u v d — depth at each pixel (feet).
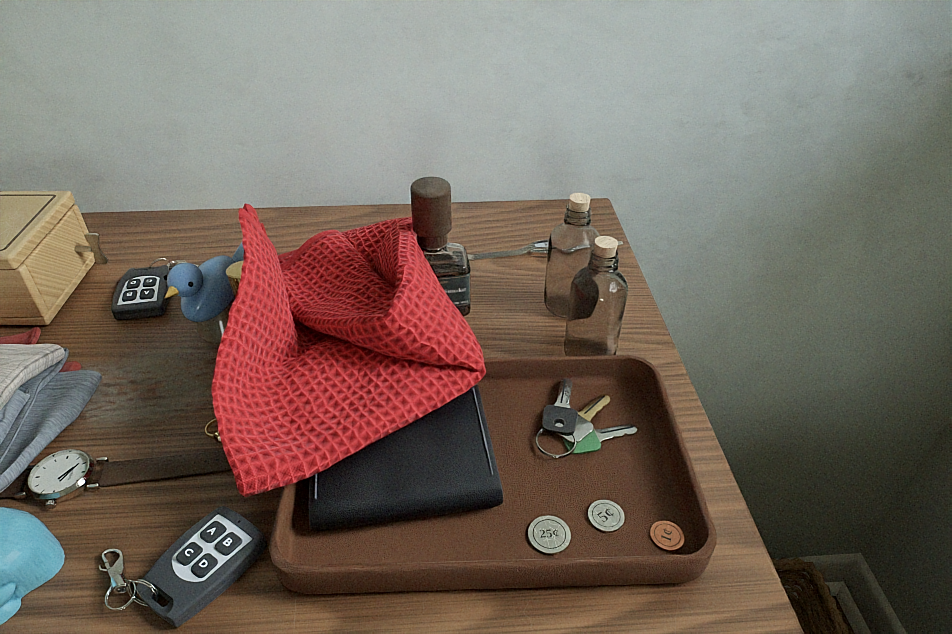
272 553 1.157
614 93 2.079
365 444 1.320
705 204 2.355
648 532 1.272
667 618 1.160
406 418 1.366
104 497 1.340
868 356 2.894
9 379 1.436
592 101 2.090
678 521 1.291
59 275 1.770
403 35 1.926
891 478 3.476
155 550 1.251
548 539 1.252
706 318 2.690
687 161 2.244
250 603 1.174
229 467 1.390
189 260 1.980
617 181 2.272
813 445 3.256
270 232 2.102
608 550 1.242
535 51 1.981
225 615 1.157
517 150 2.175
